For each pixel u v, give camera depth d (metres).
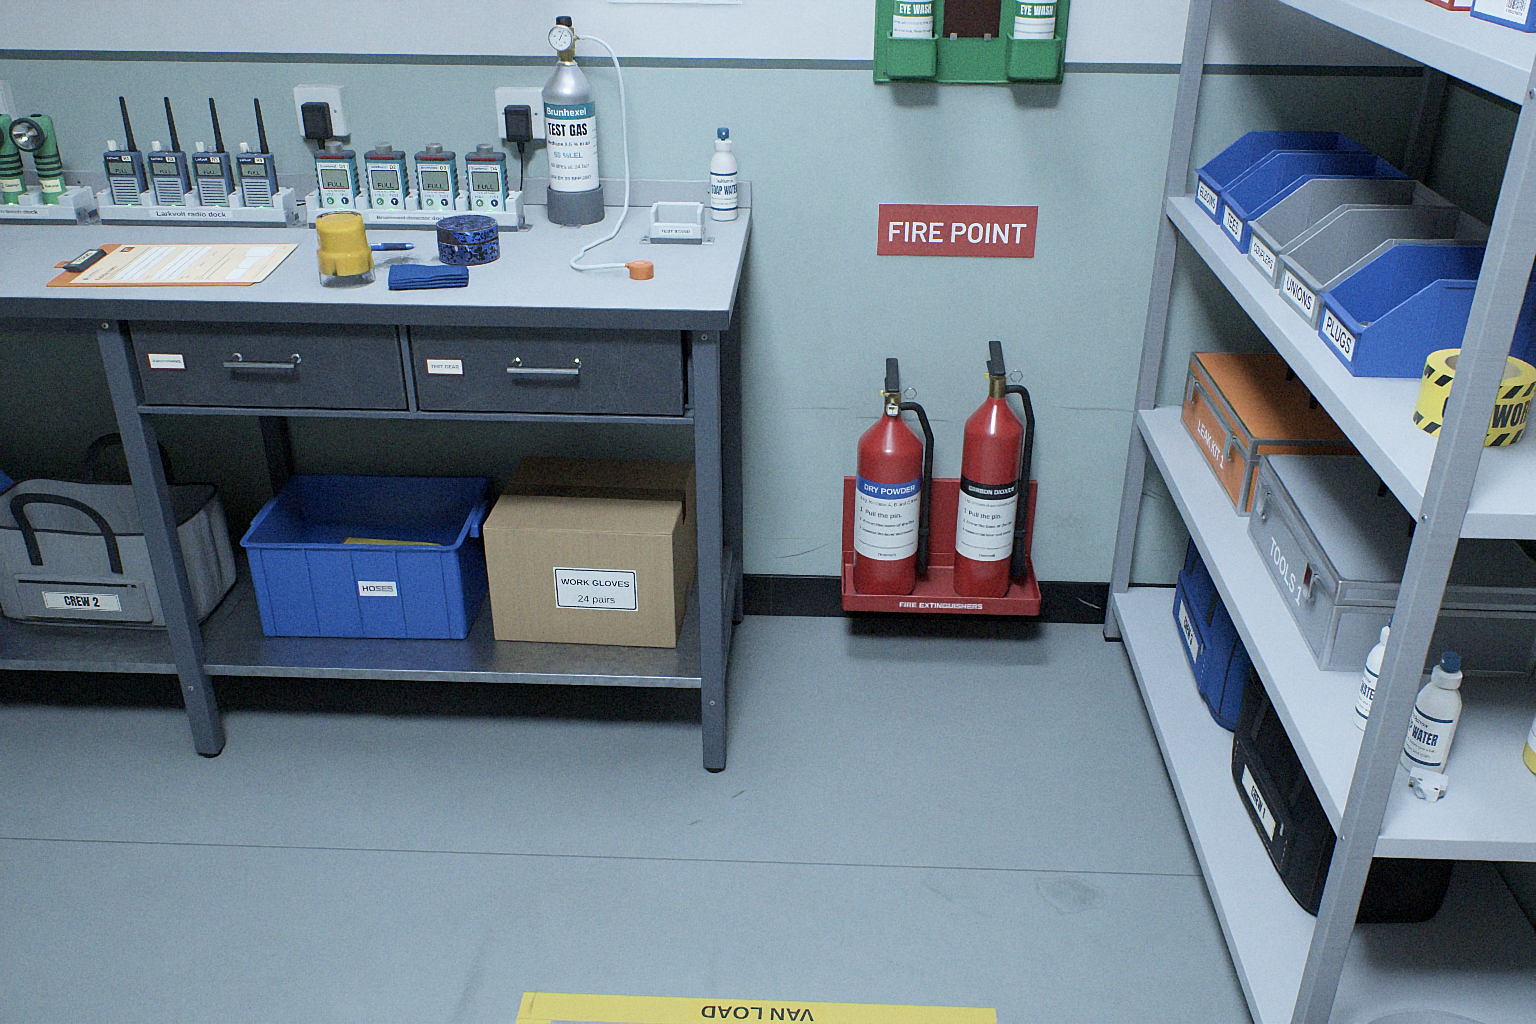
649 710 2.663
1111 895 2.215
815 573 2.938
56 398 2.815
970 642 2.888
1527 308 1.619
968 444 2.635
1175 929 2.148
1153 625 2.726
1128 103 2.457
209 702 2.473
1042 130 2.486
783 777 2.481
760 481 2.840
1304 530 1.917
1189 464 2.423
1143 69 2.429
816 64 2.447
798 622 2.955
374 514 2.716
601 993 2.025
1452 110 2.347
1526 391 1.465
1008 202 2.549
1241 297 2.001
